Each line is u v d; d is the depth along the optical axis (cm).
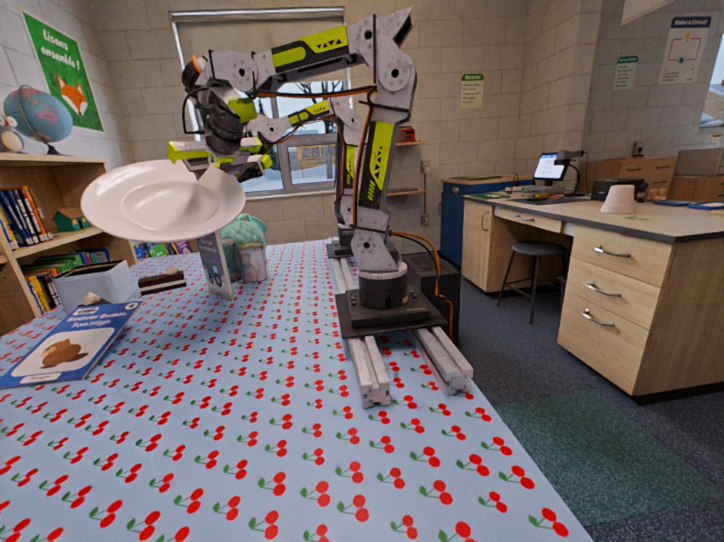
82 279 79.7
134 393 49.4
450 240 306.7
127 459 37.7
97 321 66.9
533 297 197.1
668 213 136.0
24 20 177.7
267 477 34.2
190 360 57.1
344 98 90.1
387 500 30.9
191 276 105.3
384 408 42.4
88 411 46.3
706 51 308.6
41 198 172.5
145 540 29.1
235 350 59.2
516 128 308.6
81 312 70.0
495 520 28.5
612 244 128.7
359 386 44.7
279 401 45.2
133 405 46.8
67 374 54.5
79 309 71.1
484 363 166.4
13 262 123.2
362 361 46.1
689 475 103.2
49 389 52.0
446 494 31.0
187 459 37.1
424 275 160.4
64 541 29.5
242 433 40.2
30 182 166.9
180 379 51.9
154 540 29.0
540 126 278.8
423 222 323.0
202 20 252.3
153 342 64.5
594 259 138.1
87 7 233.6
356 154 296.9
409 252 335.9
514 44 284.4
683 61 308.6
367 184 51.3
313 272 99.7
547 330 192.1
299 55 47.0
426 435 37.8
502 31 279.5
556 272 237.3
